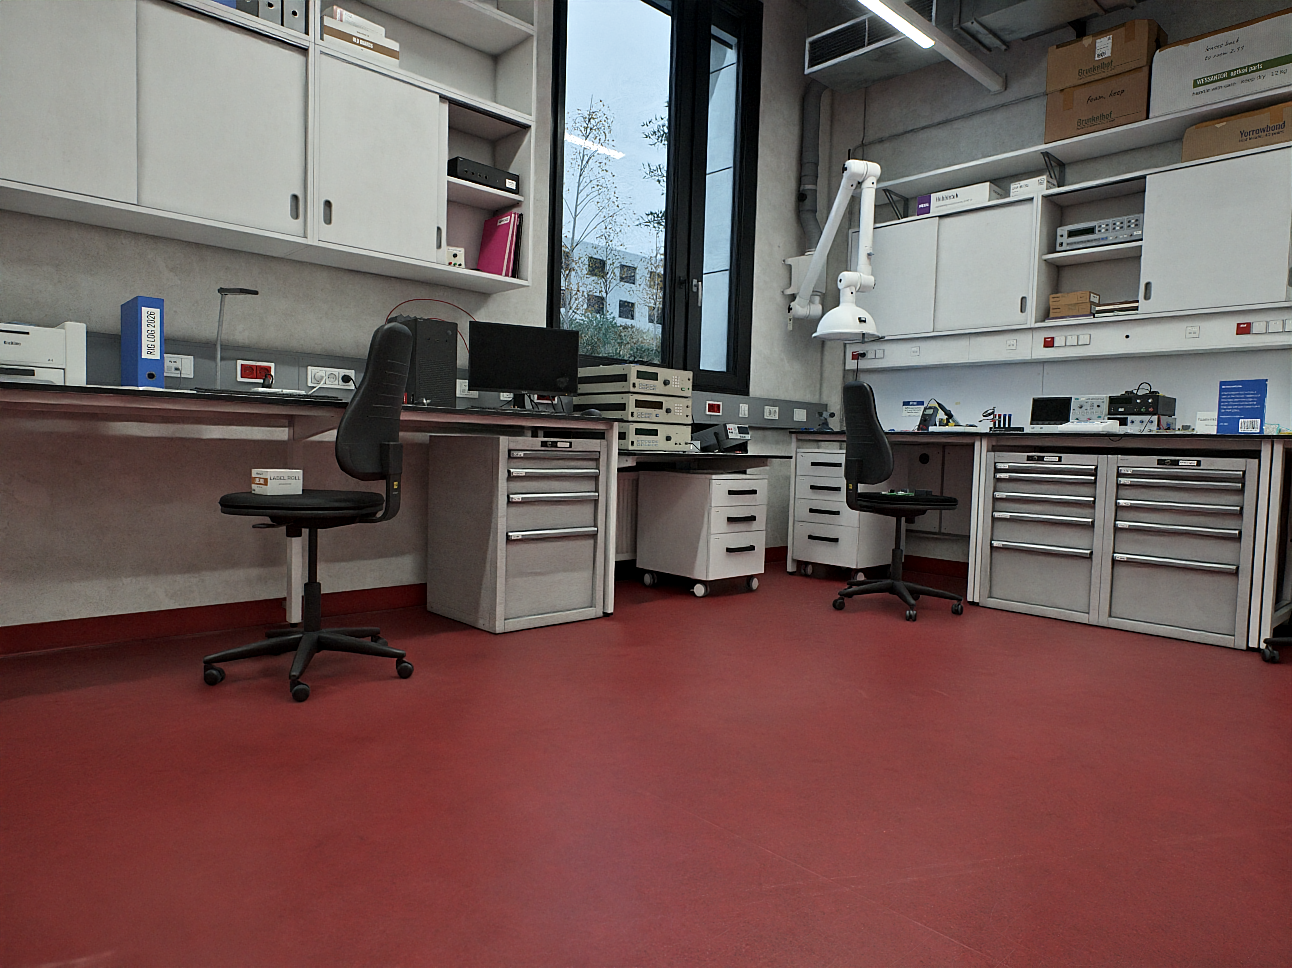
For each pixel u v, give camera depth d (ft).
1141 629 12.001
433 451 11.905
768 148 17.593
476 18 11.642
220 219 9.409
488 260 12.471
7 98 7.989
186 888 4.568
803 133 18.108
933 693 8.710
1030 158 15.098
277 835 5.202
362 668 9.020
